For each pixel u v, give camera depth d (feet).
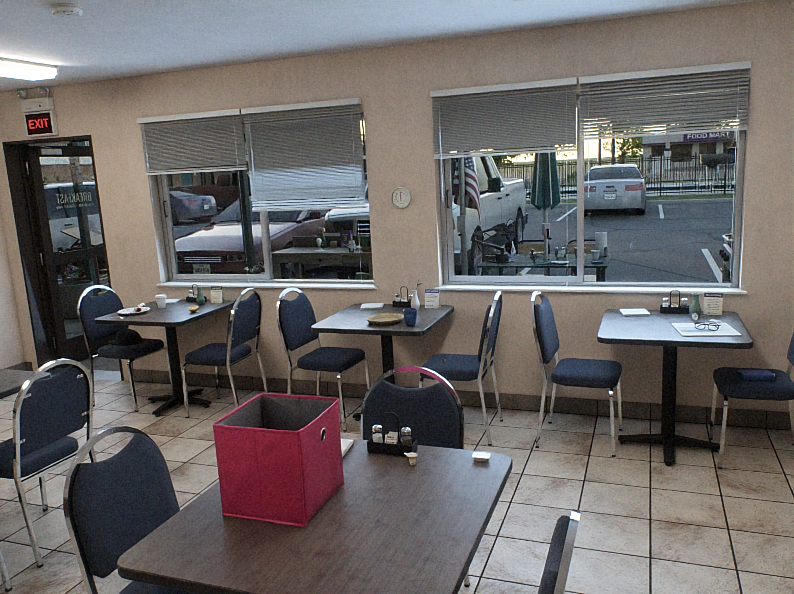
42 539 11.015
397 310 15.236
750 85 12.765
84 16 10.909
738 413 13.959
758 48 12.606
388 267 16.031
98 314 17.340
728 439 13.423
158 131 17.388
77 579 9.848
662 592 8.857
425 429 8.777
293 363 17.472
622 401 14.731
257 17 11.593
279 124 16.173
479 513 6.221
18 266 20.111
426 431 8.773
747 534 10.086
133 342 17.234
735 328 12.178
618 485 11.784
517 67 14.139
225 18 11.544
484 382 15.769
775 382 11.982
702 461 12.529
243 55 15.185
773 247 13.165
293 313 15.329
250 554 5.750
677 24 12.981
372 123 15.466
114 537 6.962
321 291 16.776
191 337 18.434
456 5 11.486
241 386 18.149
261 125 16.293
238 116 16.521
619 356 14.586
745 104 12.739
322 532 6.038
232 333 15.494
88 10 10.545
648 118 13.356
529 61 14.034
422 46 14.732
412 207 15.533
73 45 13.139
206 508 6.590
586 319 14.673
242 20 11.758
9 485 13.076
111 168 18.240
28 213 20.125
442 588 5.150
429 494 6.630
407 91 15.041
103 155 18.246
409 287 15.947
